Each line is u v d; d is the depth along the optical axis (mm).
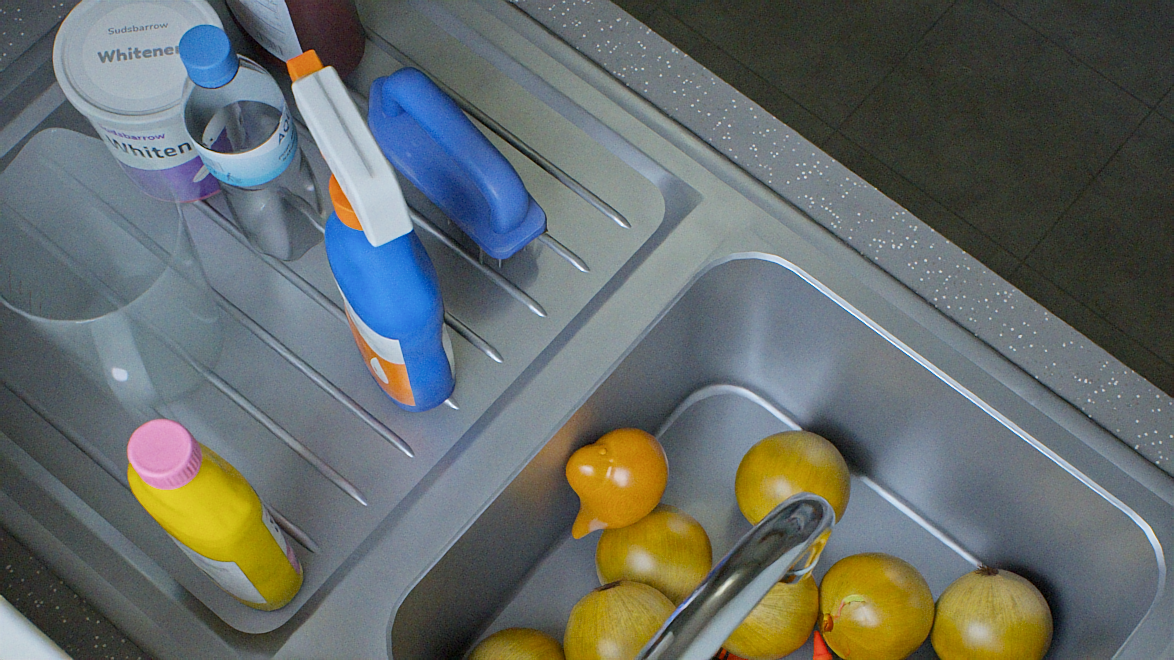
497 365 940
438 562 900
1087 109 2051
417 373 870
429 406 919
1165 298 1968
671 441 1115
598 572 1034
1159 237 1994
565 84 993
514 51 1000
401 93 901
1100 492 917
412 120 947
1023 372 936
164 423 698
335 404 930
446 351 875
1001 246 1986
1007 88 2058
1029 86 2060
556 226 969
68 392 929
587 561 1086
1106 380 939
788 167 980
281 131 824
